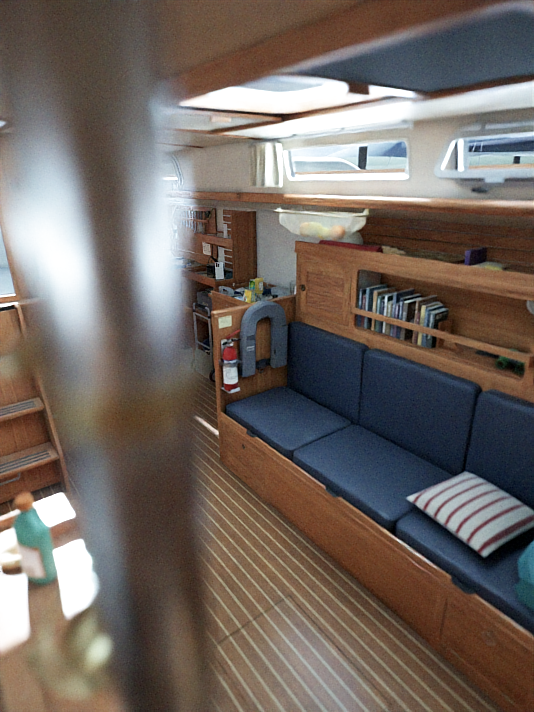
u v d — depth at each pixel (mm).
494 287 1812
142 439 230
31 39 164
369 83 1064
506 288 1775
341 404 2613
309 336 2712
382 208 2068
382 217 2676
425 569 1683
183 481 256
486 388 1956
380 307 2357
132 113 183
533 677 1418
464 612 1581
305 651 1741
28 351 343
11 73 171
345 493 1989
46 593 1148
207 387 3945
